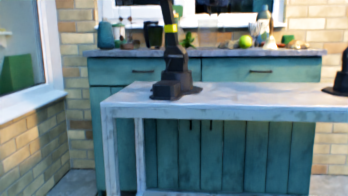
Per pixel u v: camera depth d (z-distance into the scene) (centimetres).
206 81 151.1
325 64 188.3
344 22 181.9
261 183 161.5
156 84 106.4
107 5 193.2
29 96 175.1
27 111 156.6
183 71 118.0
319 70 145.8
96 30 194.3
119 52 148.9
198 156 160.6
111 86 157.5
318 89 123.1
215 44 190.5
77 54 198.6
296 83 138.5
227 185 163.2
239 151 158.3
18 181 154.3
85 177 204.1
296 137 154.3
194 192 156.6
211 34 181.5
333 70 188.8
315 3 180.8
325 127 197.4
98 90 156.4
